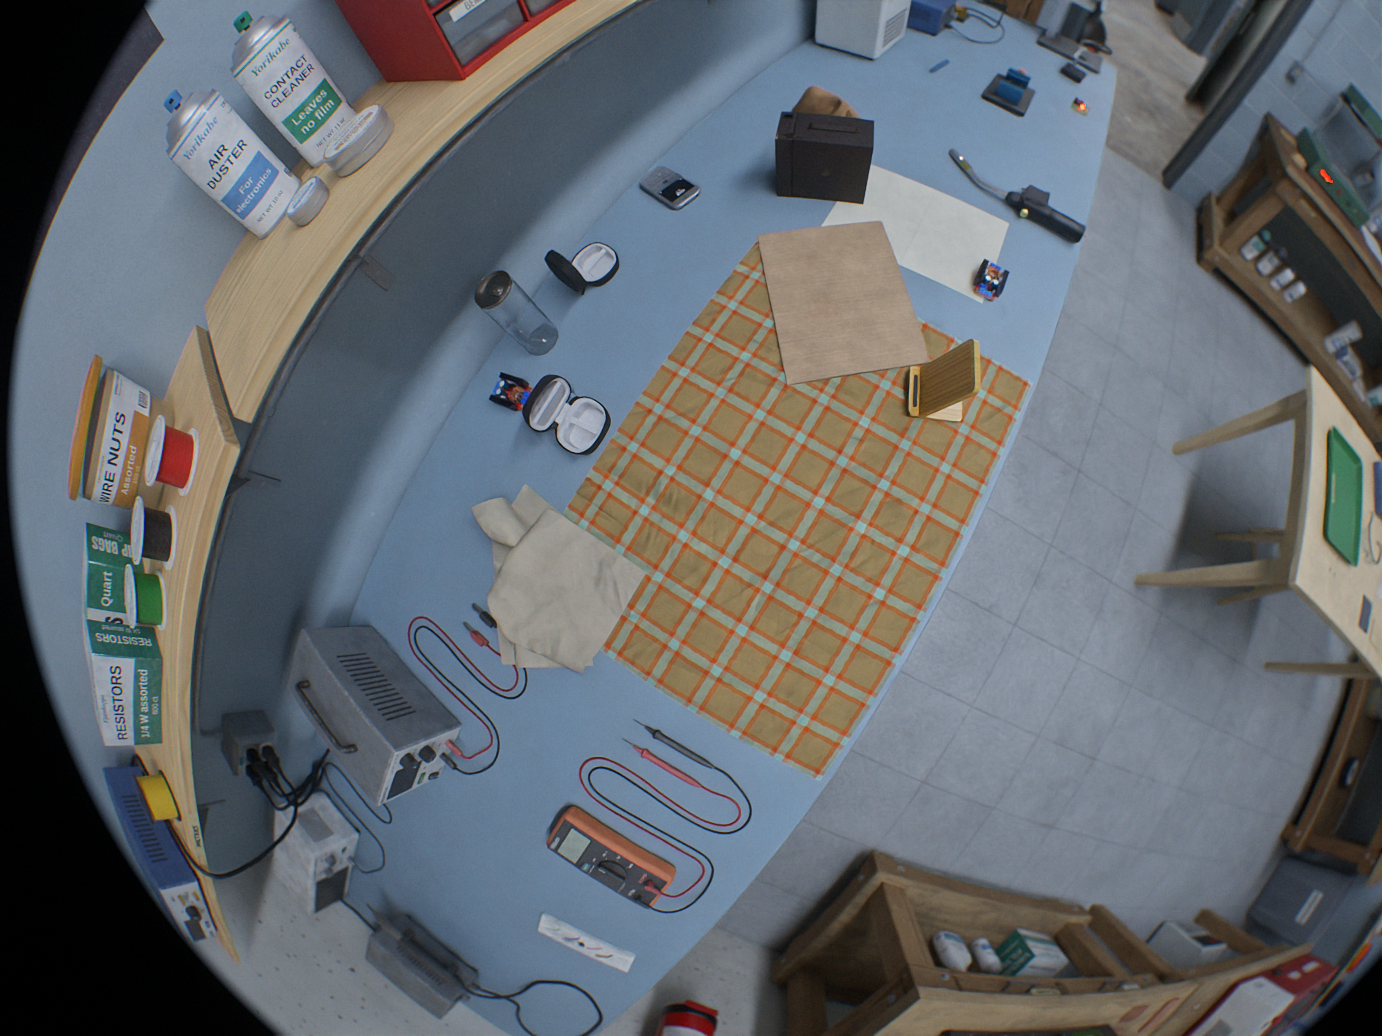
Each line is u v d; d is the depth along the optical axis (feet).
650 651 1.840
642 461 2.055
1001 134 2.668
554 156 1.880
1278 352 5.453
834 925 3.044
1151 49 8.430
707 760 1.709
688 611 1.887
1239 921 2.529
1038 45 3.151
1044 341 2.224
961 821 3.888
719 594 1.907
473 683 1.769
